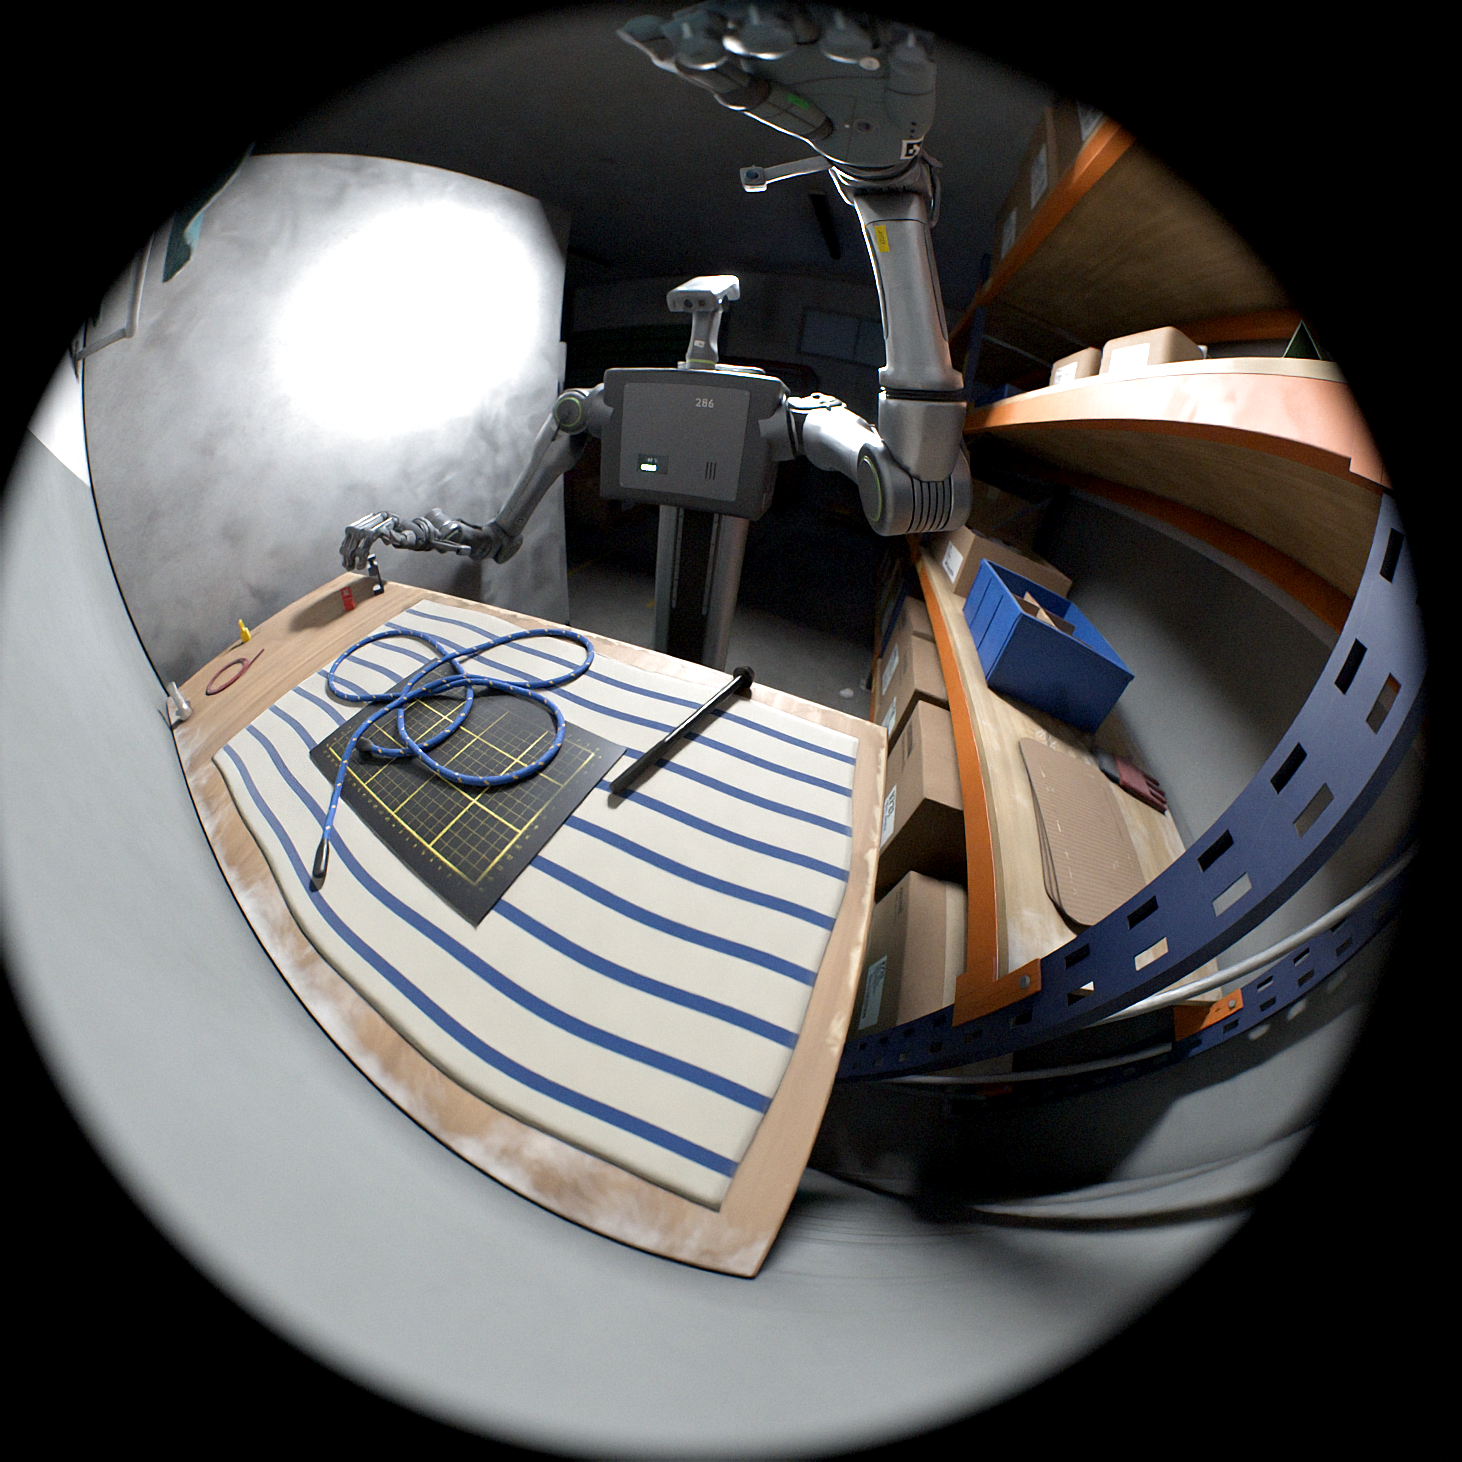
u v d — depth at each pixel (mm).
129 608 202
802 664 2168
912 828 837
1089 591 971
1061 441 662
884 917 871
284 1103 55
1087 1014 173
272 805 237
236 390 232
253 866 194
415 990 176
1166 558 566
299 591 572
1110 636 837
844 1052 625
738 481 713
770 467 707
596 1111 149
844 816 311
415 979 181
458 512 914
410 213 245
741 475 704
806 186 1267
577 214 1850
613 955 218
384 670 388
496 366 761
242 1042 62
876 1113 704
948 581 1154
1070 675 584
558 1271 56
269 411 323
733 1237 100
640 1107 154
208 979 71
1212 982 133
